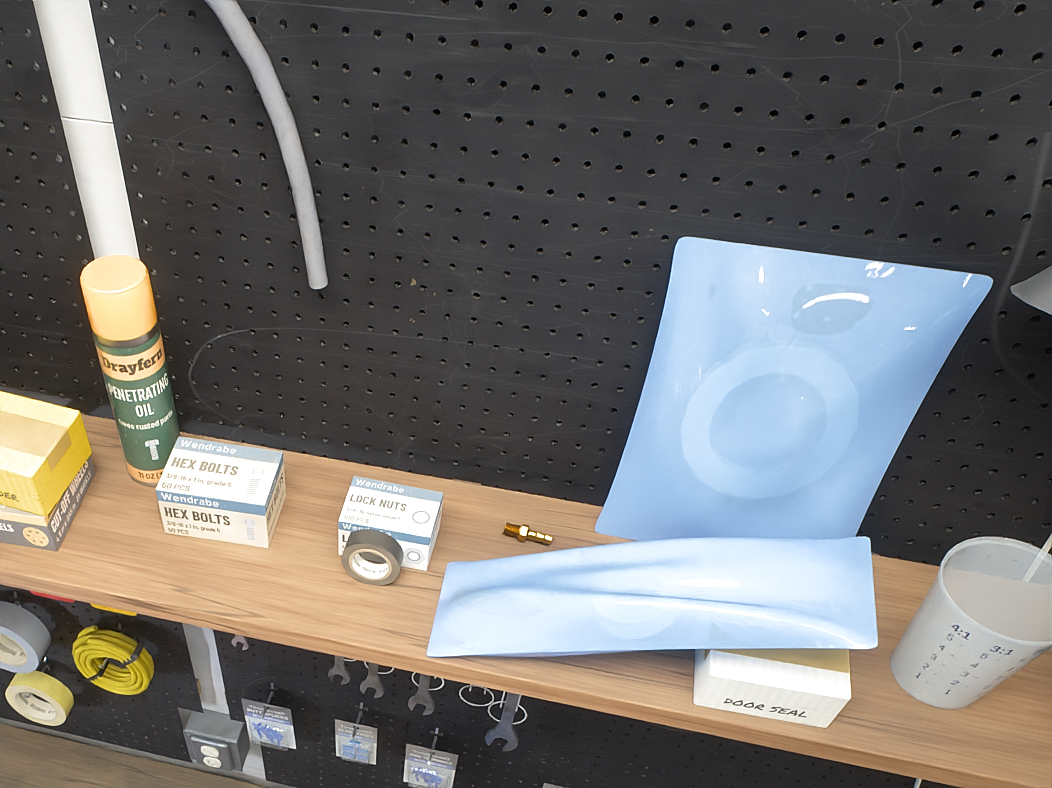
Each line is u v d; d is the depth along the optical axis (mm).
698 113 712
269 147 820
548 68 714
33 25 789
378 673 1438
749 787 1423
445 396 985
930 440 880
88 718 1831
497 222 821
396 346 951
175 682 1626
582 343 894
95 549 993
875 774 1315
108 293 847
